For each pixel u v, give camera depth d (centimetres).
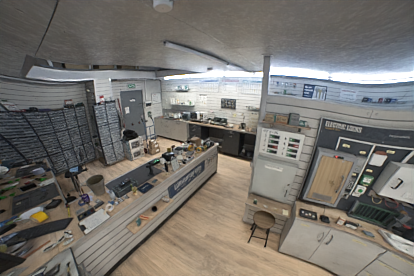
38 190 149.4
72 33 62.8
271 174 164.6
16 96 233.7
